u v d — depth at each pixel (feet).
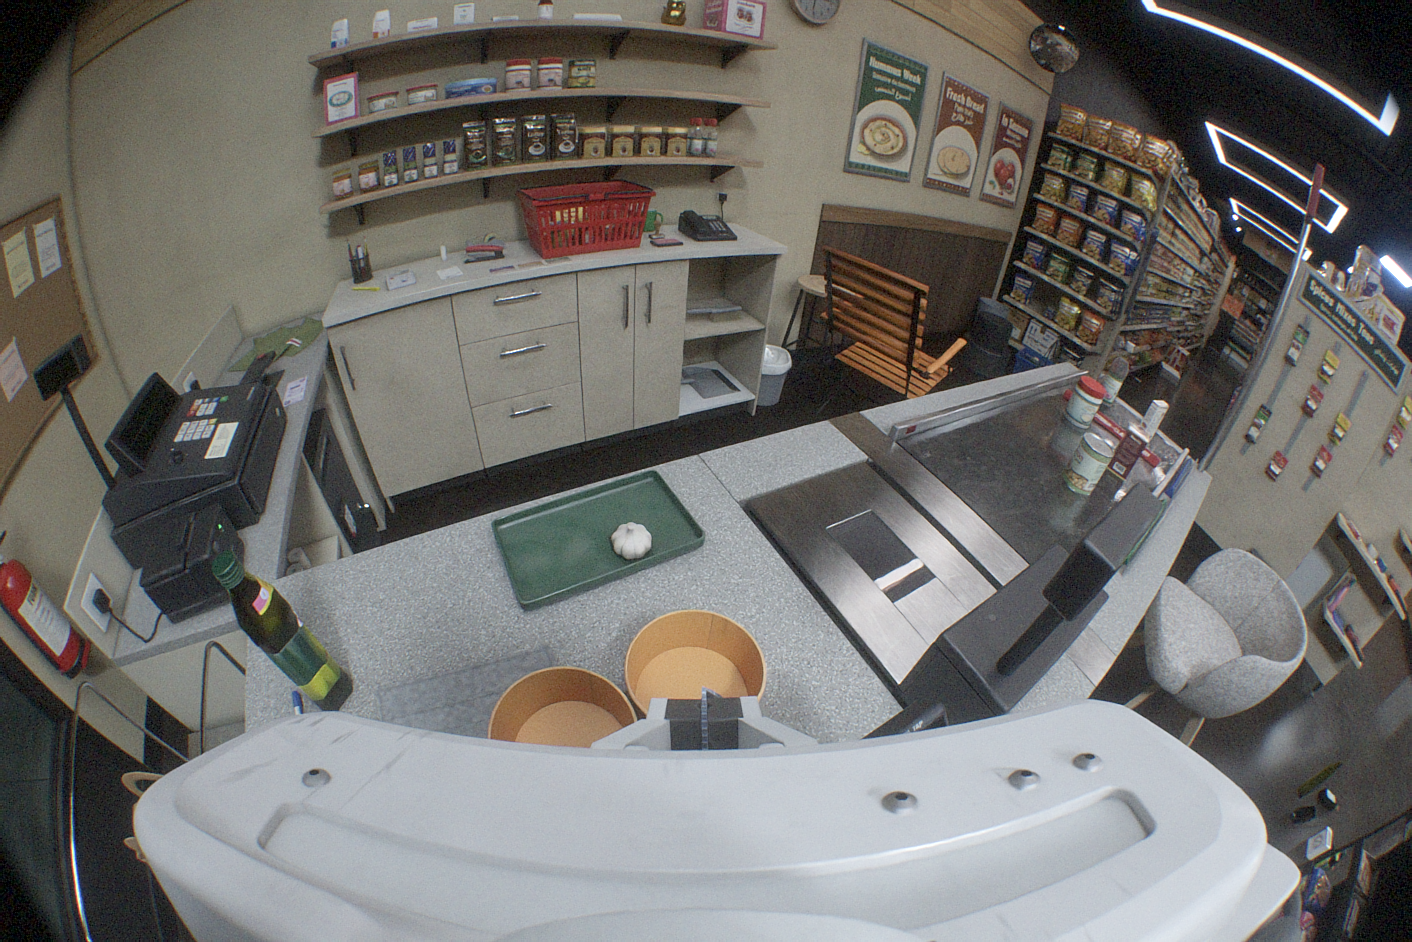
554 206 4.809
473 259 5.186
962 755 0.259
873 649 2.062
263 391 2.883
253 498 2.343
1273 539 5.013
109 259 2.434
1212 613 3.683
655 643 1.877
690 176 6.469
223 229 3.502
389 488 5.768
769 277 6.904
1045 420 3.802
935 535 2.620
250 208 3.598
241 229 3.674
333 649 1.745
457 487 6.564
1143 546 2.575
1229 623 3.602
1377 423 2.432
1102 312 9.226
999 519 2.759
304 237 4.293
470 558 2.230
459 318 4.974
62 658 1.446
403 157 4.023
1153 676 3.503
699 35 4.459
